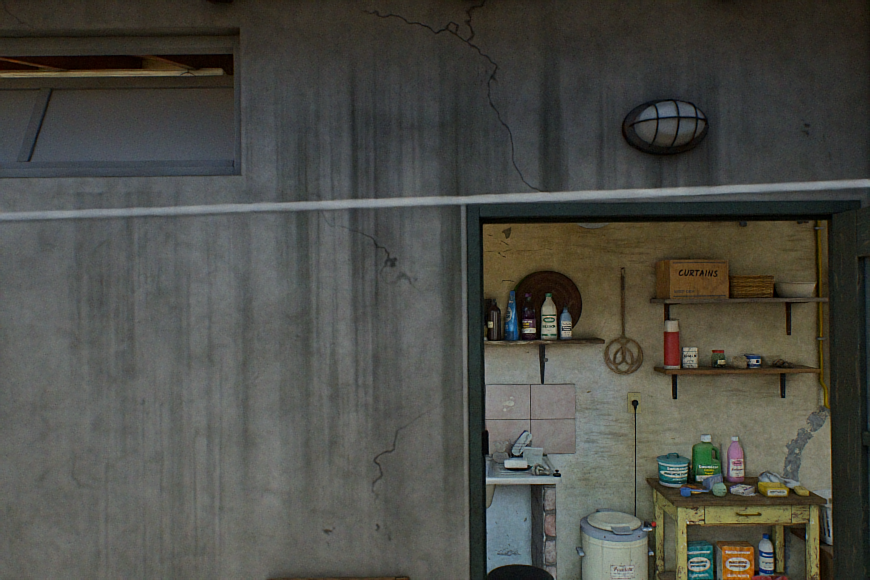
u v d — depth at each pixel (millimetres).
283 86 1640
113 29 1652
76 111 1854
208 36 1696
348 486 1631
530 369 3983
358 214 1637
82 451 1630
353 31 1641
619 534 3466
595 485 3977
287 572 1629
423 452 1632
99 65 3476
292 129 1639
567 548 3973
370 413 1633
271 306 1635
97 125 1832
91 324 1633
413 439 1632
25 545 1628
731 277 3953
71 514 1629
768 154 1641
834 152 1641
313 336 1634
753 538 3976
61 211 1636
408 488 1631
